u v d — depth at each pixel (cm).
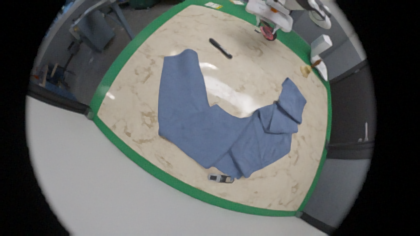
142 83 36.4
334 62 48.7
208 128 33.2
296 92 36.9
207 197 30.8
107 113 34.0
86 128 25.0
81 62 117.4
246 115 35.7
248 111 35.9
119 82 36.3
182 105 35.2
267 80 38.4
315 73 42.7
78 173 9.7
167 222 14.9
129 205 13.8
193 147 33.2
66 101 18.1
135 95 35.6
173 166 32.2
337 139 41.1
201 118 32.6
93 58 117.8
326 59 64.6
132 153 32.3
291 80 36.4
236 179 32.0
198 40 40.4
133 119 34.1
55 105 12.5
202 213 23.4
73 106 23.0
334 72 51.7
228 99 36.3
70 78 110.9
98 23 70.9
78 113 26.4
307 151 34.0
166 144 33.3
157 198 21.6
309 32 60.4
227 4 48.9
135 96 35.5
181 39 40.3
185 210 22.0
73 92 105.9
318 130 36.0
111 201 11.4
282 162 33.2
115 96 35.3
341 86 41.5
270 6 18.3
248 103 36.4
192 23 42.7
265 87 37.8
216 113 34.1
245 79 37.9
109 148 27.9
